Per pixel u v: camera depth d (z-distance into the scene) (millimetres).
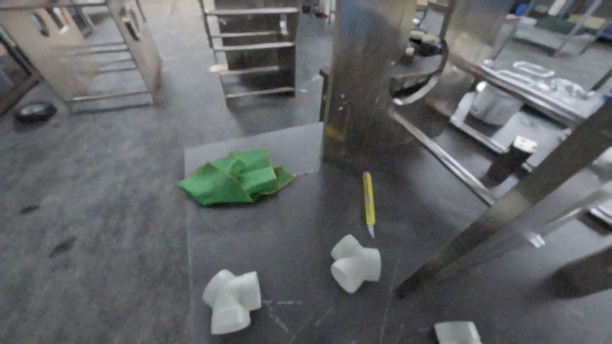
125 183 1331
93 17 3791
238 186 509
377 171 609
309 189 556
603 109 126
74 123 1717
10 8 1359
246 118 1850
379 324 365
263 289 395
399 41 440
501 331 364
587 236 493
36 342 804
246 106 1979
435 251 456
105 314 874
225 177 517
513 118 830
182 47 2931
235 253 437
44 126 1678
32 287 927
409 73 852
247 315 336
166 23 3676
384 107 556
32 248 1040
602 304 397
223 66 2556
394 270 427
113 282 955
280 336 349
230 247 445
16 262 993
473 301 394
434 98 594
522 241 388
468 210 531
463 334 313
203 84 2235
